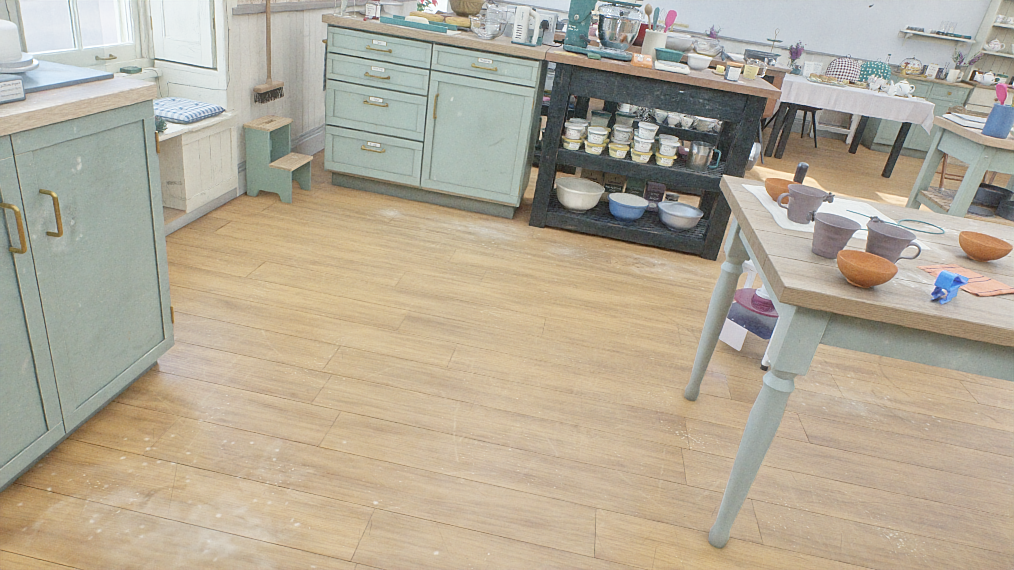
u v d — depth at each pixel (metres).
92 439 1.808
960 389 2.782
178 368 2.146
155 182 1.851
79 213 1.596
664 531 1.805
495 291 2.988
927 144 7.664
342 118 3.718
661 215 3.777
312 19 4.101
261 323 2.463
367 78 3.608
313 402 2.089
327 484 1.783
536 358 2.519
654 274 3.435
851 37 7.748
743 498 1.698
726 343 2.854
